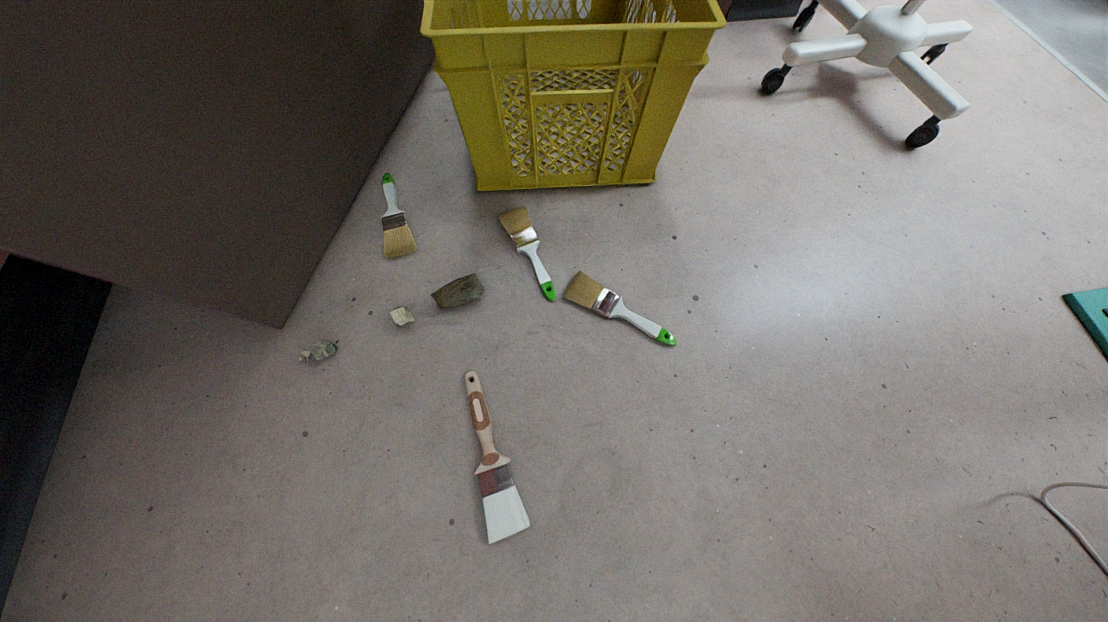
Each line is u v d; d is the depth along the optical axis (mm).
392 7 531
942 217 543
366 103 520
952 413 421
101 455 398
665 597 348
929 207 551
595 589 351
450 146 597
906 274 500
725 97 653
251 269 391
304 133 424
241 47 331
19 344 390
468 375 427
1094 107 662
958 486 388
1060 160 599
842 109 643
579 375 439
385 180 550
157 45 268
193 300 336
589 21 707
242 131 349
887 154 597
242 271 381
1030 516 375
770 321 469
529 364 444
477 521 375
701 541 368
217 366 441
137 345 452
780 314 473
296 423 414
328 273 496
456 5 443
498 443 406
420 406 423
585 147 591
